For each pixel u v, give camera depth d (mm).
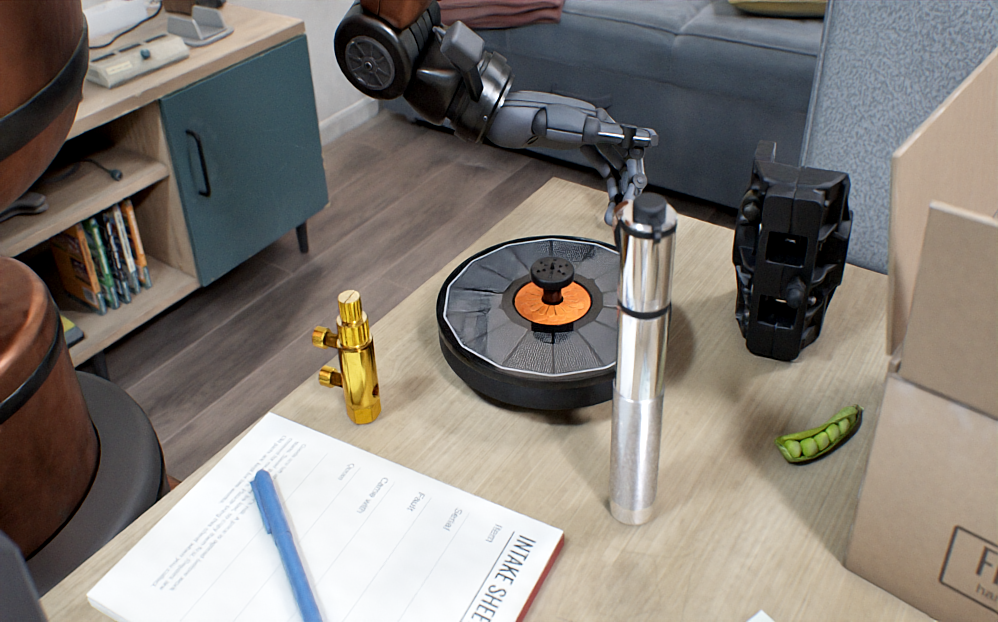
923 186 384
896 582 436
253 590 456
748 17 2119
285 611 445
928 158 383
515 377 532
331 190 2527
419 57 681
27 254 2036
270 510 486
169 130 1761
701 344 608
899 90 1048
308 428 551
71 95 535
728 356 596
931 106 1037
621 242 410
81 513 662
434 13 691
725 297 650
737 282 621
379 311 2039
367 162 2656
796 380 573
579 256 634
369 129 2846
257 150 1963
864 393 559
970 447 381
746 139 2112
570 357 544
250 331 2006
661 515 490
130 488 681
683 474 513
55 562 627
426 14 682
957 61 999
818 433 517
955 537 403
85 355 1755
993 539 390
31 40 481
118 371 1917
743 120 2097
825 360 587
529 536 472
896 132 1067
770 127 2063
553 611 445
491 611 437
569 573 463
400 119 2895
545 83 2399
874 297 639
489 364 543
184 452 1704
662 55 2148
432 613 438
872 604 438
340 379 562
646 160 2306
